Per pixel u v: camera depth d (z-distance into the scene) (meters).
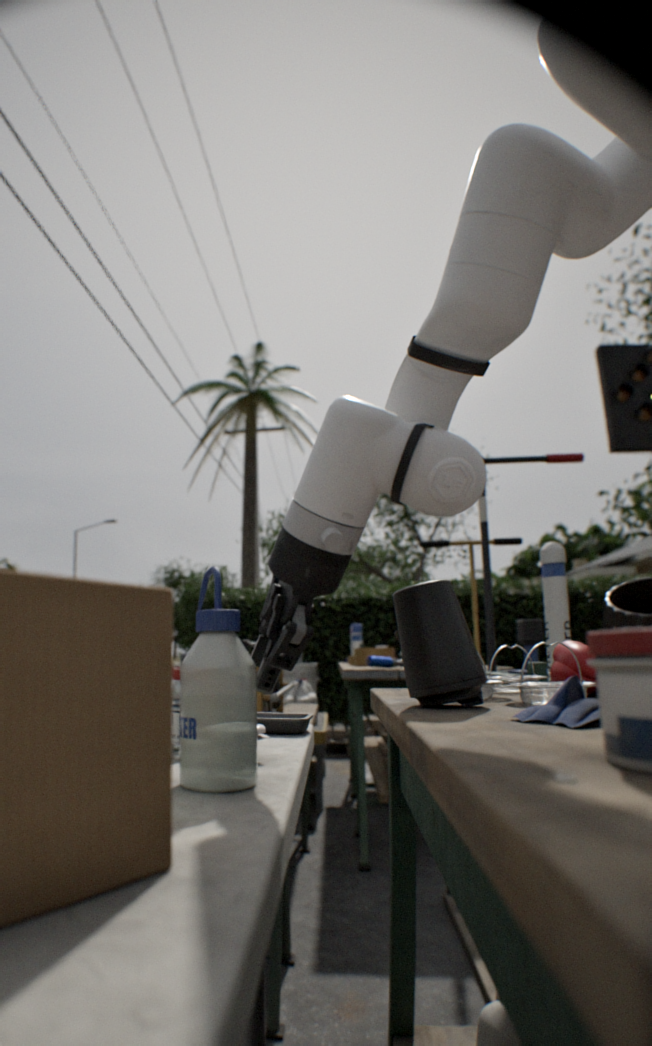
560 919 0.144
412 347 0.514
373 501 0.510
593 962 0.121
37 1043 0.156
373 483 0.494
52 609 0.265
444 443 0.473
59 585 0.269
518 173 0.393
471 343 0.488
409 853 0.887
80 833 0.265
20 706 0.248
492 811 0.219
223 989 0.193
